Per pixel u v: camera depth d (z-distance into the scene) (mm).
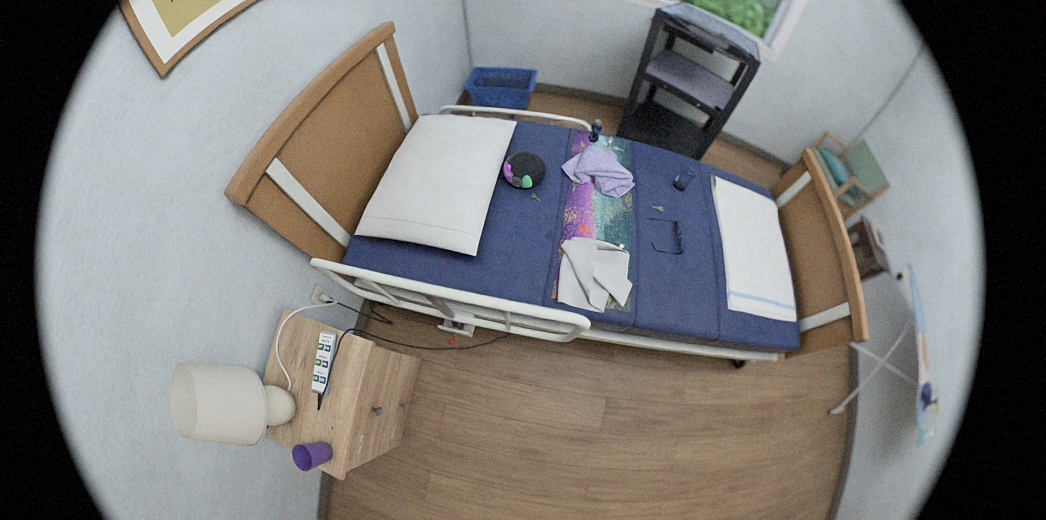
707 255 880
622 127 1543
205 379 318
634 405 1164
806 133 1346
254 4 275
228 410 342
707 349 900
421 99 1375
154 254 271
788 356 800
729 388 1151
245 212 547
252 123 478
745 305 795
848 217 1171
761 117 1498
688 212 952
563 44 1597
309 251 770
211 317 463
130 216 187
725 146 1866
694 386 1176
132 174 168
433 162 897
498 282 856
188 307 384
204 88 283
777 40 864
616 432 1120
